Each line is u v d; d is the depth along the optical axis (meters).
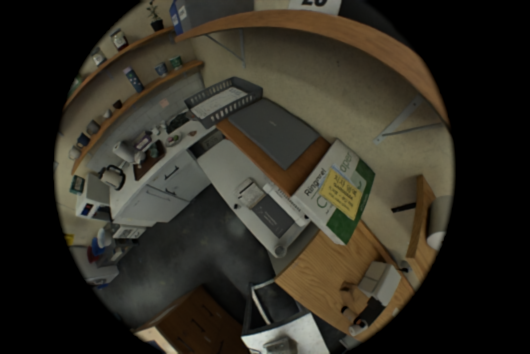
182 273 1.034
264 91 0.506
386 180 0.269
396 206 0.258
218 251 1.196
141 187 0.669
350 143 0.337
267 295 0.943
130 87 0.484
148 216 0.920
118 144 0.568
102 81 0.277
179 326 0.325
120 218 0.738
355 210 0.249
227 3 0.144
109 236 0.725
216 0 0.124
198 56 0.657
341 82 0.233
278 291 0.961
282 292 0.952
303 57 0.259
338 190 0.278
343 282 0.372
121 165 0.751
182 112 0.996
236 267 1.113
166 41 0.436
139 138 0.779
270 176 0.361
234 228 1.323
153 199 0.862
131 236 1.032
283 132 0.407
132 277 0.858
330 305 0.321
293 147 0.378
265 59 0.360
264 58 0.359
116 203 0.586
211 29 0.133
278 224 0.639
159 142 0.826
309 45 0.215
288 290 0.396
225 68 0.572
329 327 0.592
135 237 1.113
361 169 0.306
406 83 0.092
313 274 0.423
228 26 0.112
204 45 0.511
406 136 0.154
